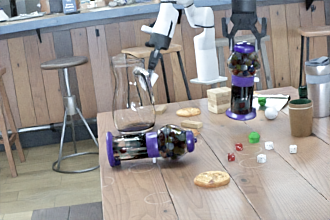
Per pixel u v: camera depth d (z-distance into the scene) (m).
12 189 3.472
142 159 1.522
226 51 4.397
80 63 3.562
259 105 1.921
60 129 4.369
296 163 1.349
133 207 1.209
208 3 4.011
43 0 6.998
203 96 4.464
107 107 4.380
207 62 2.394
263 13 4.359
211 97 1.921
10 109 3.864
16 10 12.669
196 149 1.553
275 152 1.448
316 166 1.311
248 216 1.095
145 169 1.441
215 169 1.381
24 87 4.252
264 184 1.247
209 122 1.808
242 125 1.730
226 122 1.785
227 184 1.276
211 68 2.404
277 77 4.509
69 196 3.264
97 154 4.011
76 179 3.541
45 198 3.268
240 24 1.588
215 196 1.216
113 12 3.937
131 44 4.283
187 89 3.751
